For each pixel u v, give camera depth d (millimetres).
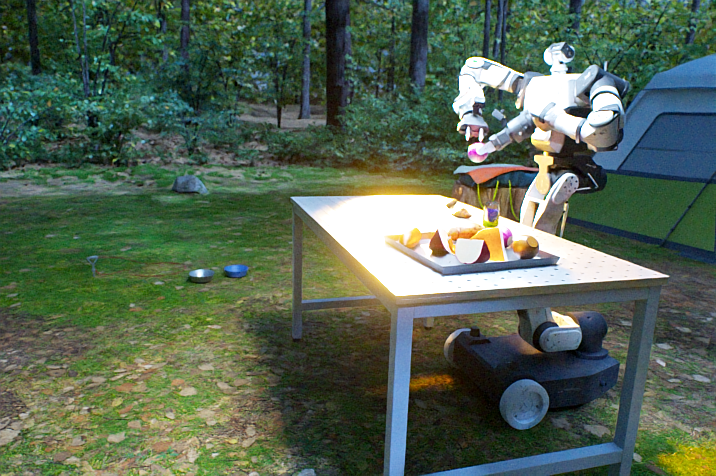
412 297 1319
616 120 1778
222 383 2425
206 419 2138
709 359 2847
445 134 11967
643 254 5087
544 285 1425
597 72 1905
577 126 1803
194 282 3815
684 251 5223
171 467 1847
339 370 2588
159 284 3763
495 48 26884
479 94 2272
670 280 4267
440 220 2251
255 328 3057
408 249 1666
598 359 2407
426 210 2497
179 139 14748
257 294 3620
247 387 2402
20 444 1946
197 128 12868
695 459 1988
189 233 5317
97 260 4290
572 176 2171
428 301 1336
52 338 2834
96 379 2423
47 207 6417
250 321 3154
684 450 2045
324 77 18665
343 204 2586
